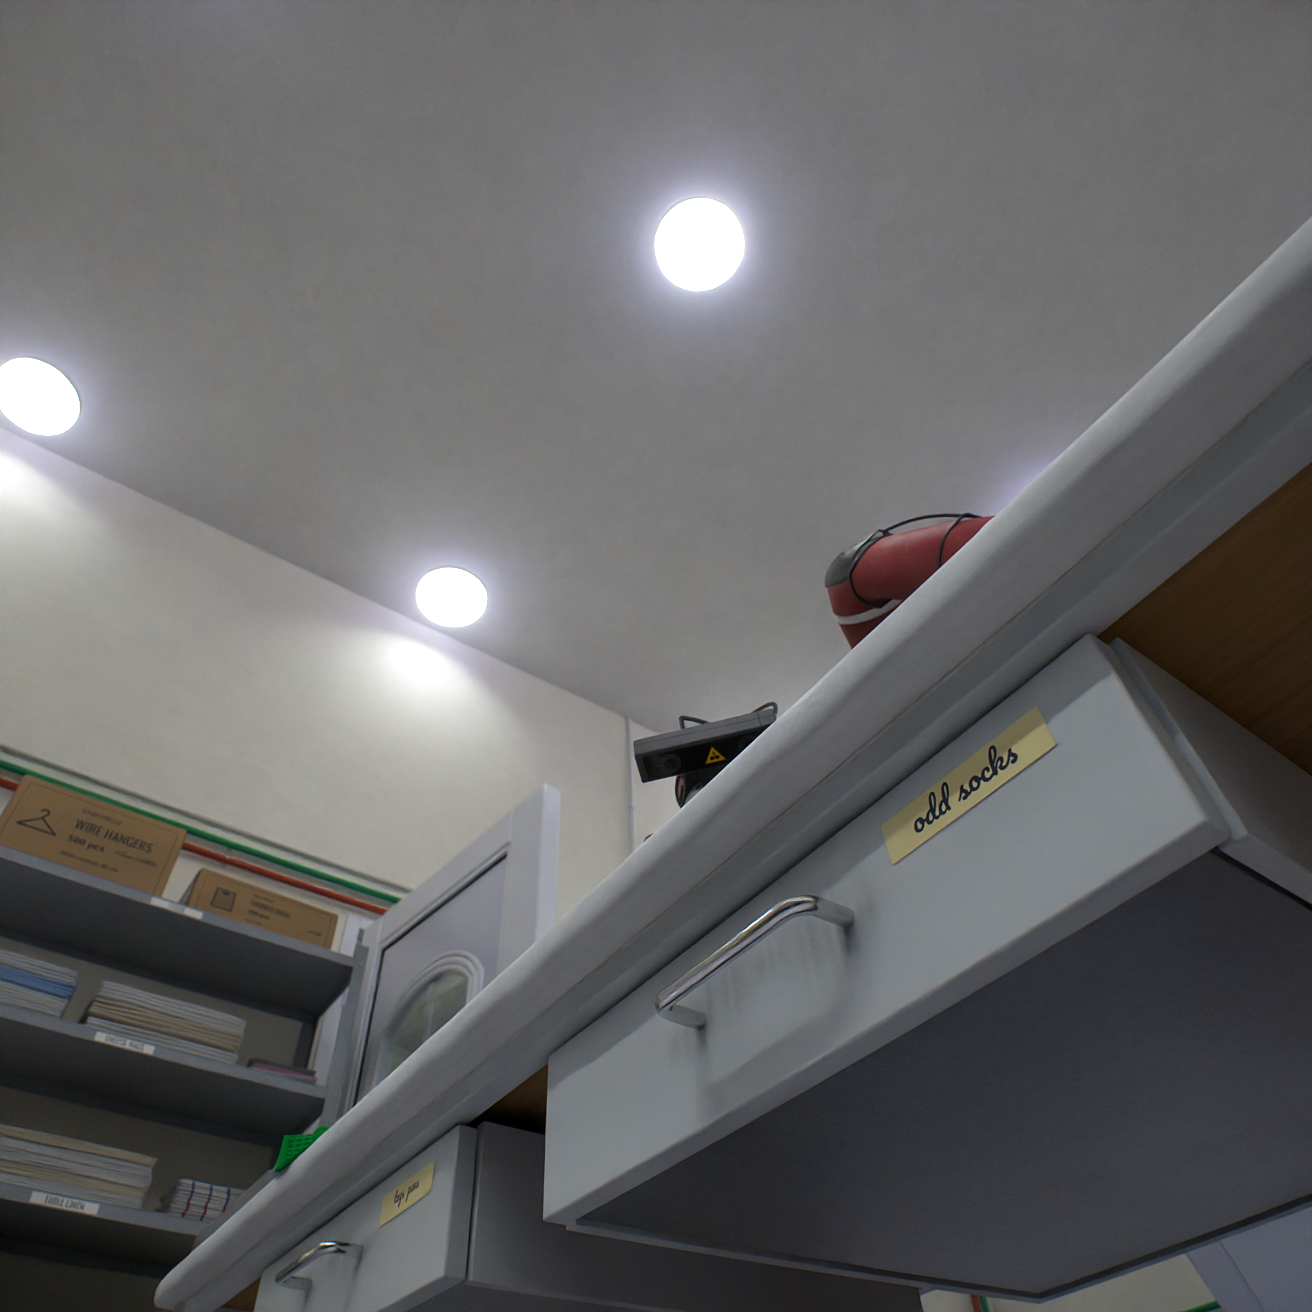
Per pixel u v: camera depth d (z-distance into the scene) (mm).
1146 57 2808
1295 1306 1900
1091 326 3397
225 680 3337
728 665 4446
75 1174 1800
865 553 1127
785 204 3082
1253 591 420
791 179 3029
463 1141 695
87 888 2237
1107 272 3264
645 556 4011
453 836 3487
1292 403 343
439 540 3914
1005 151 2988
